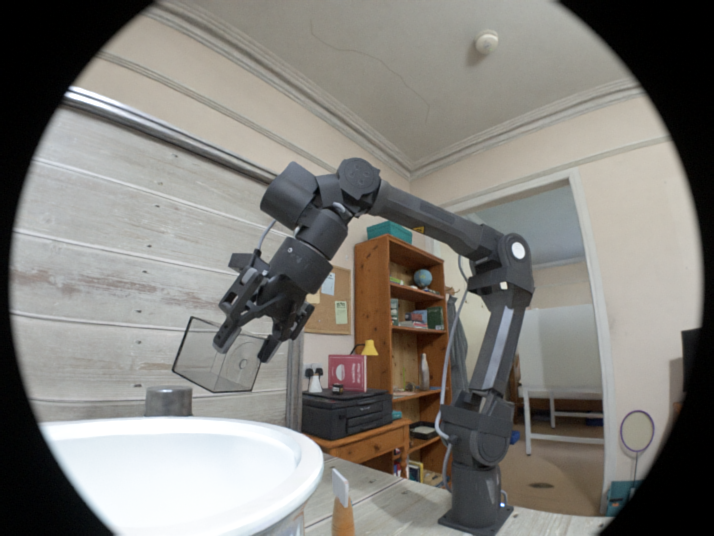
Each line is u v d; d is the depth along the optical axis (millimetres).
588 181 1892
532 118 2118
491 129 2292
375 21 1479
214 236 711
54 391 436
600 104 1846
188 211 671
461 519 374
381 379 1813
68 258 486
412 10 1409
